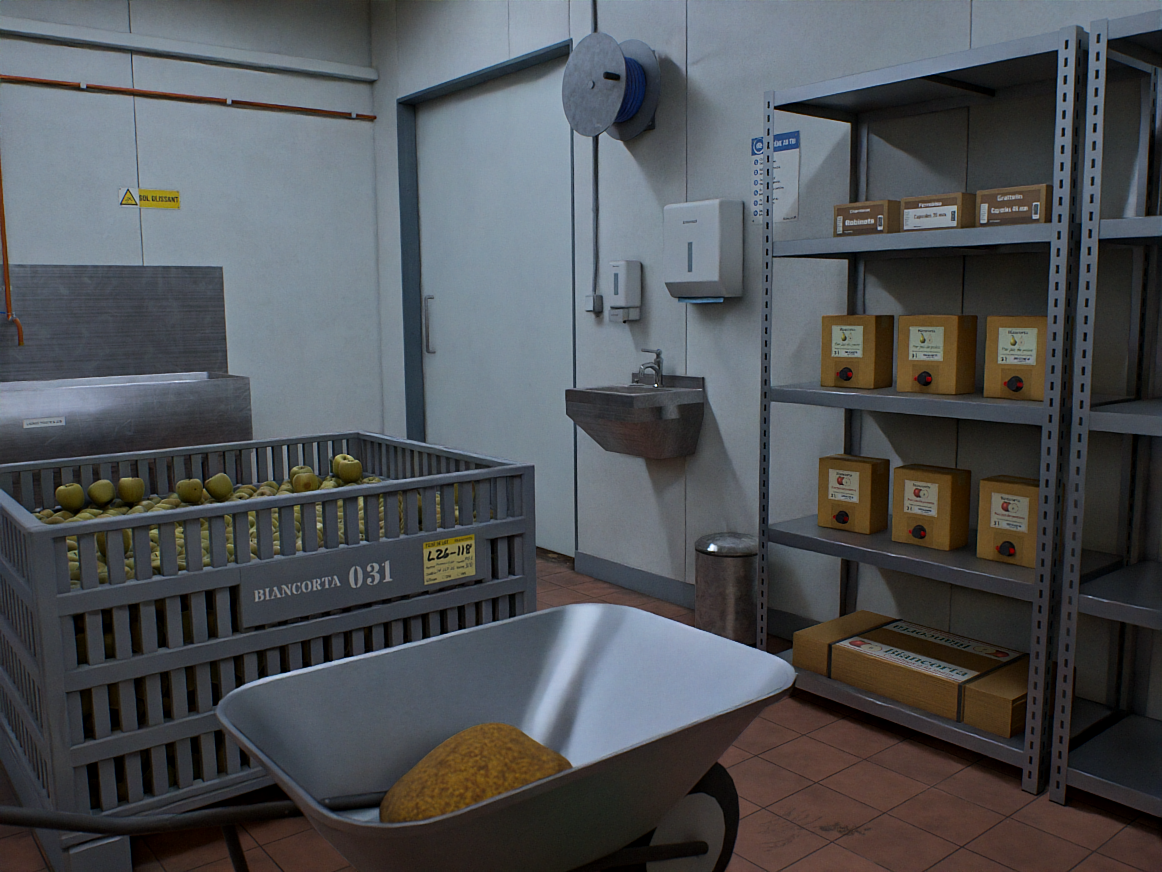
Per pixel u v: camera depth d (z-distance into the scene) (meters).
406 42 5.259
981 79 2.646
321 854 2.179
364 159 5.609
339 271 5.581
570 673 1.988
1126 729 2.528
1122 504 2.605
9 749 2.421
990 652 2.814
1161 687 2.571
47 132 4.600
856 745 2.693
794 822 2.295
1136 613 2.175
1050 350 2.273
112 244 4.827
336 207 5.533
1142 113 2.476
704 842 1.876
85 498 2.842
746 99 3.489
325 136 5.452
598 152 4.131
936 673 2.662
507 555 2.607
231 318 5.228
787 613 3.547
